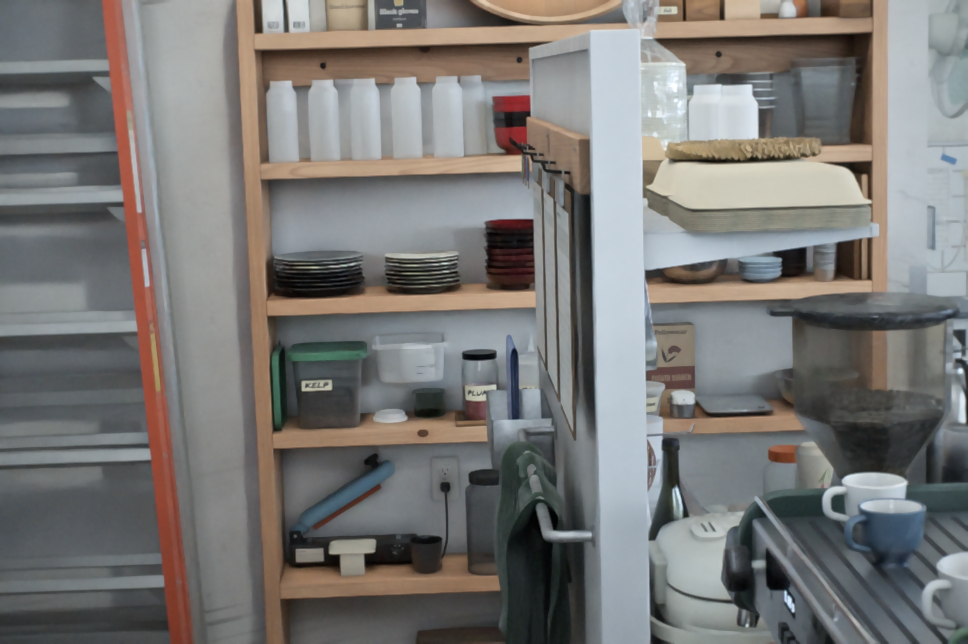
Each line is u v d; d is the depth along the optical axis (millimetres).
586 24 4196
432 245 4489
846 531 1655
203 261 4476
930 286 5405
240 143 4438
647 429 4334
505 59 4392
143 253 4146
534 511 2657
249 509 4567
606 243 2136
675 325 4476
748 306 4538
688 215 2154
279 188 4457
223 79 4415
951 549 1729
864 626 1500
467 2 4409
